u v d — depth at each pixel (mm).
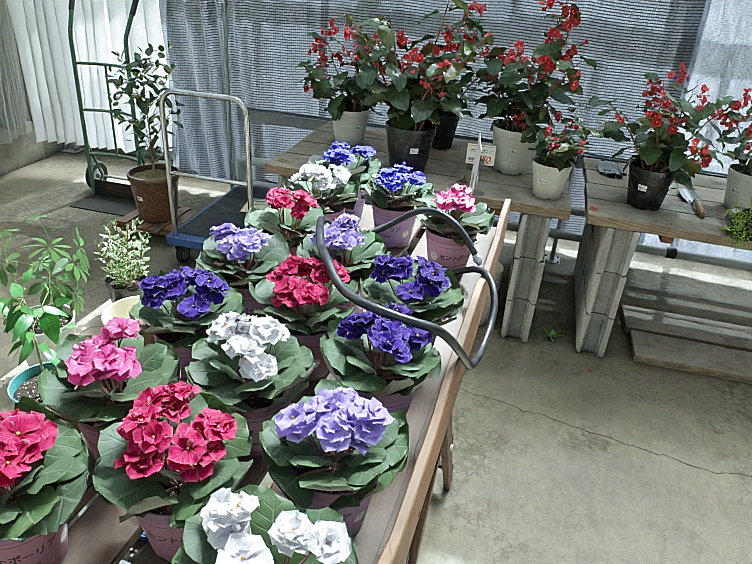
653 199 2306
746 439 2126
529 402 2240
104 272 2875
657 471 1968
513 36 2964
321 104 3382
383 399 769
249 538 476
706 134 2954
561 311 2828
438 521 1747
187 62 3532
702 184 2677
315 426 623
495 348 2533
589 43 2883
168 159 2699
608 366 2469
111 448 603
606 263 2353
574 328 2706
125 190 3628
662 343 2579
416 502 690
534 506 1816
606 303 2431
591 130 2236
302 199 1125
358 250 1061
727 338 2645
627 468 1974
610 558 1667
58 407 679
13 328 1215
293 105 3430
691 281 3185
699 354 2522
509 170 2597
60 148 4351
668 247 3061
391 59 2470
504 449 2020
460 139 3033
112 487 576
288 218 1169
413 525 713
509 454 2001
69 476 597
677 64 2833
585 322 2466
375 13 3079
